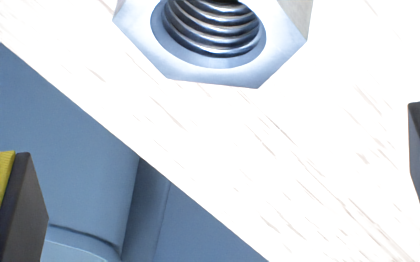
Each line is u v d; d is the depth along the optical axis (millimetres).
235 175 232
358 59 188
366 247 251
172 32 170
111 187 1409
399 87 193
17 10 193
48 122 1437
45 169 1391
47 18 194
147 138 225
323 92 199
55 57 204
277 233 253
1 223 110
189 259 1476
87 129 1449
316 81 196
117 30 193
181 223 1535
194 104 210
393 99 197
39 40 200
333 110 203
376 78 192
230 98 206
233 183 235
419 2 172
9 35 201
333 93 198
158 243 1542
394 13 175
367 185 226
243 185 235
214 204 245
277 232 252
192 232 1507
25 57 206
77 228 1352
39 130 1425
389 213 235
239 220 250
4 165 120
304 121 208
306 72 194
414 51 183
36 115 1439
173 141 224
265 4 155
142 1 160
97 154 1429
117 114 218
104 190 1399
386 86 194
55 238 1329
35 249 119
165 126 219
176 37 171
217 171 232
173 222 1548
